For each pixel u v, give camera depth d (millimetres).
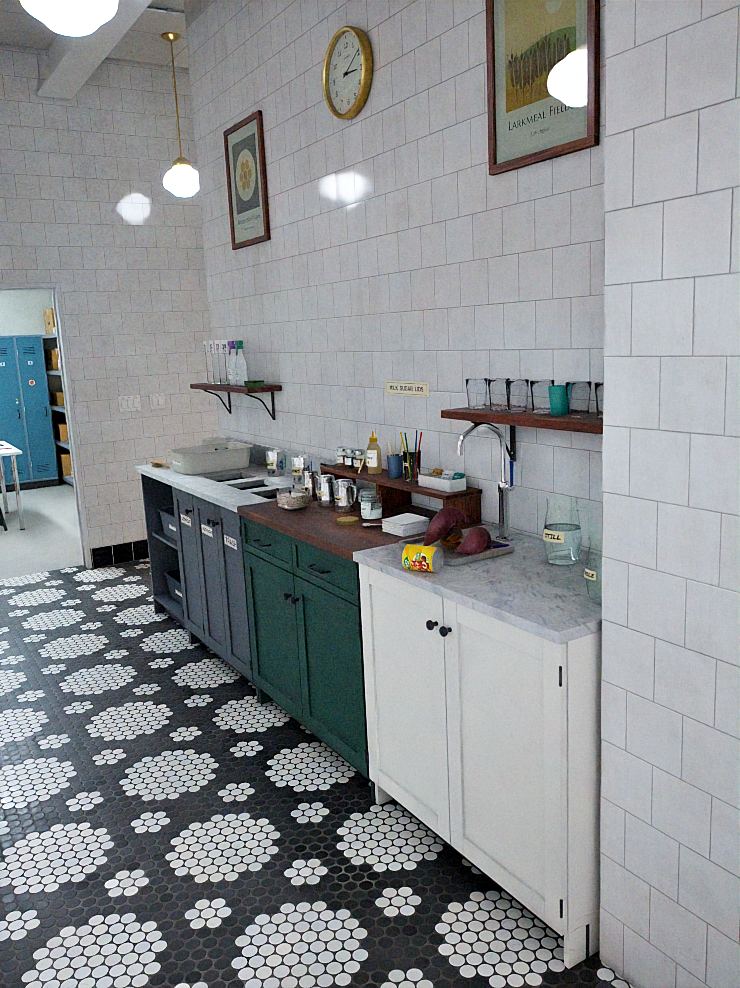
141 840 2723
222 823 2797
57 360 9695
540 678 2013
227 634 3879
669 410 1704
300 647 3184
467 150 2800
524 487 2788
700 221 1583
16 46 5384
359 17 3236
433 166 2969
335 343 3752
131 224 5921
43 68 5485
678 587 1746
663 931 1918
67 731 3522
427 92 2940
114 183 5821
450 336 3021
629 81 1677
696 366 1634
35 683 4045
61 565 6224
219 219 4691
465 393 2991
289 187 3923
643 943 1979
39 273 5641
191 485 4091
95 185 5756
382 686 2693
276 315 4233
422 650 2455
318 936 2249
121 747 3359
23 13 4871
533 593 2189
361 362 3581
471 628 2213
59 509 8396
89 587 5619
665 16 1586
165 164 5990
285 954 2189
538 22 2435
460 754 2342
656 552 1783
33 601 5366
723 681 1682
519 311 2691
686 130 1581
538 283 2599
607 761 1998
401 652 2560
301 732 3414
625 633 1892
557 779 1996
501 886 2258
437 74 2880
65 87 5334
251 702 3719
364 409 3613
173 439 6299
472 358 2930
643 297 1720
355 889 2432
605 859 2052
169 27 5194
